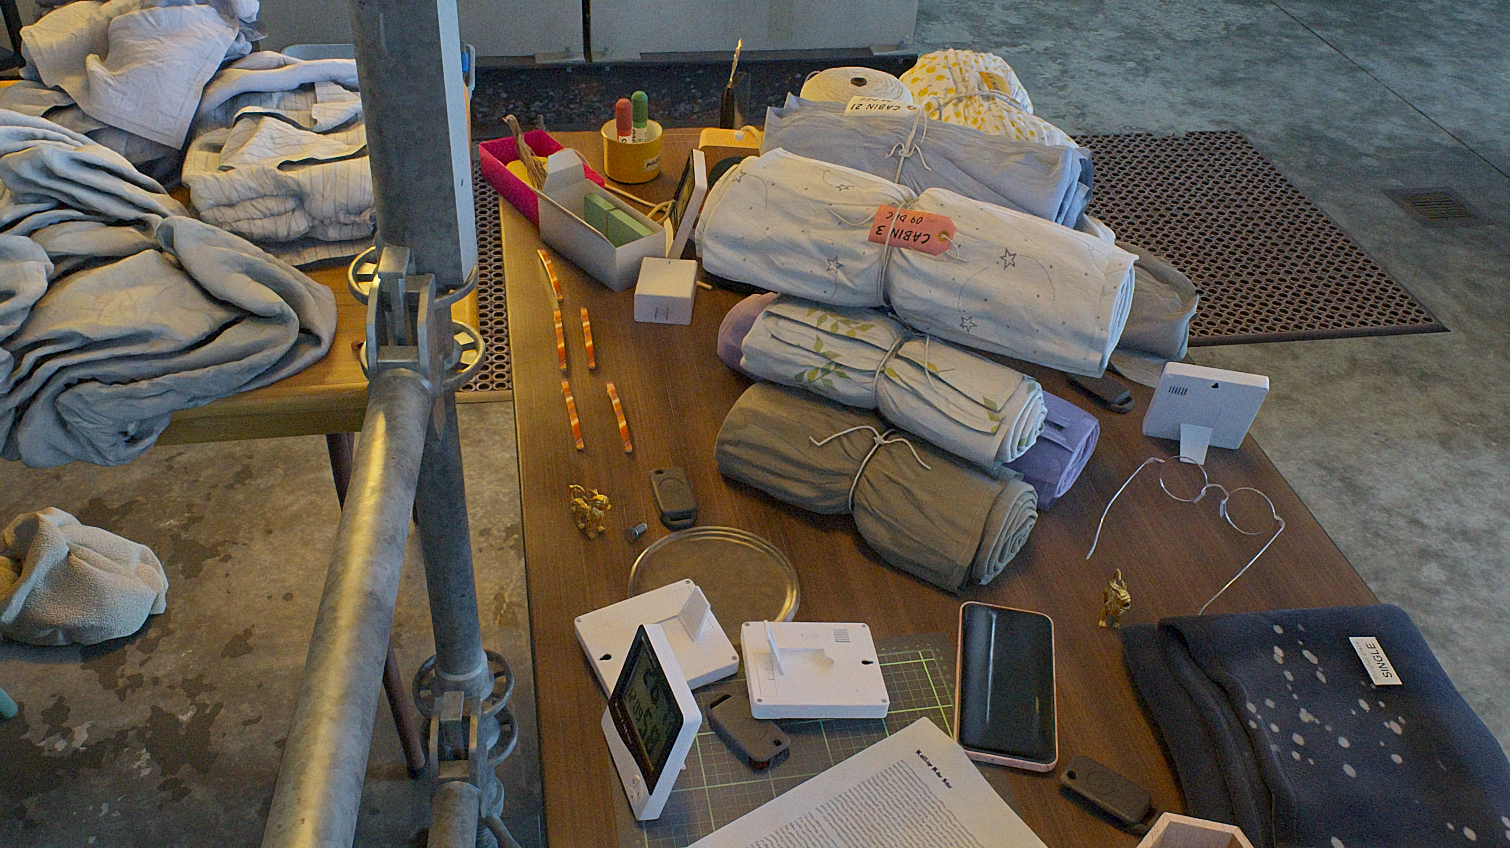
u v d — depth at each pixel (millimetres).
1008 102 1750
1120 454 1347
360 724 831
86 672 1995
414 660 2047
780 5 3465
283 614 2108
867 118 1394
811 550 1210
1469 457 2597
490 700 1550
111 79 1535
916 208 1199
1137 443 1363
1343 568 1228
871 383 1215
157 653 2031
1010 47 4171
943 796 999
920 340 1215
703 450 1317
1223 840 852
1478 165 3659
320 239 1495
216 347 1272
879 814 983
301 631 2082
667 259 1533
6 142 1423
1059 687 1094
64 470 2355
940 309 1188
